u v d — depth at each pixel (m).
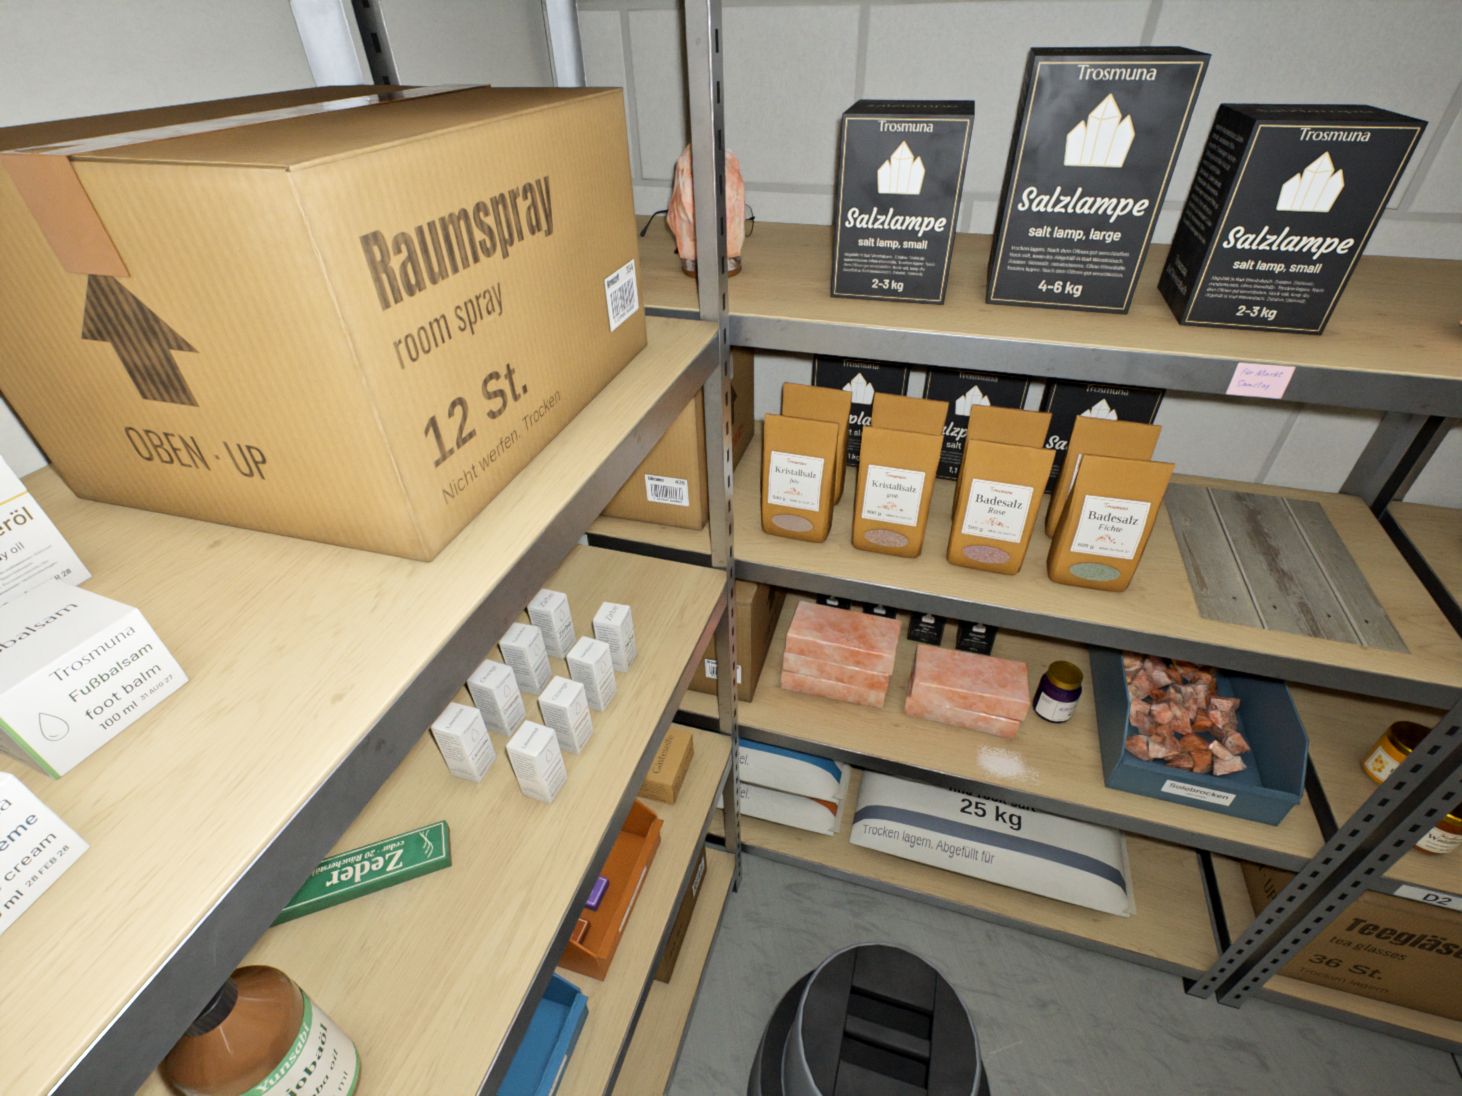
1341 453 1.168
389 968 0.628
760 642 1.366
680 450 1.058
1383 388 0.697
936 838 1.481
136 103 0.616
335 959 0.635
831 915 1.555
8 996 0.268
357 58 0.775
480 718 0.756
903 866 1.537
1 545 0.421
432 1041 0.583
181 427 0.460
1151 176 0.739
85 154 0.360
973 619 1.019
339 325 0.375
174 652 0.412
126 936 0.285
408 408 0.430
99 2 0.579
